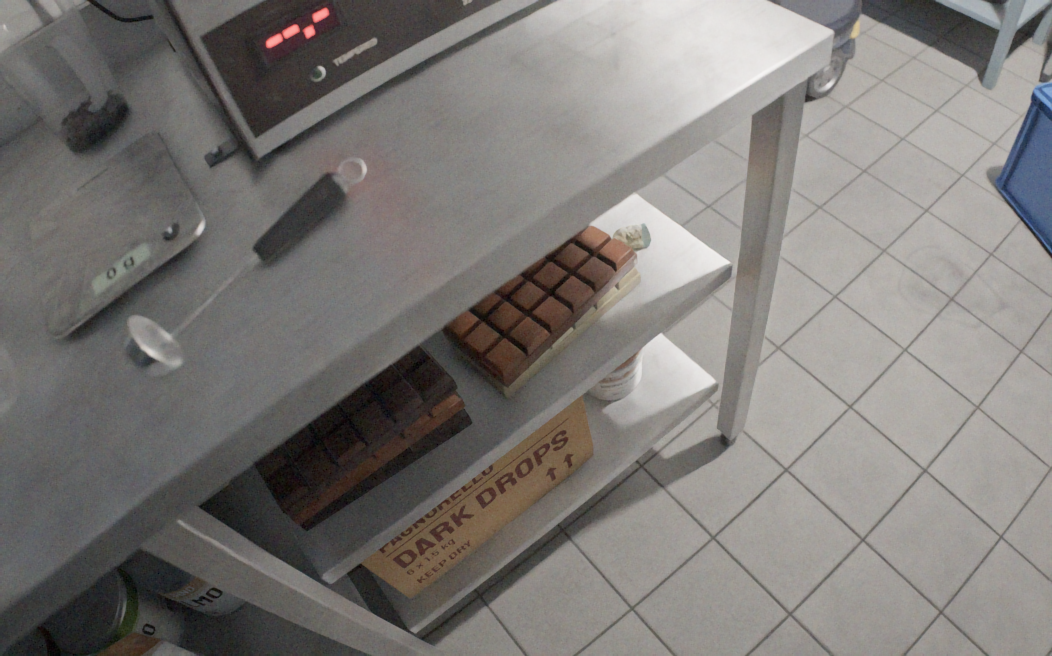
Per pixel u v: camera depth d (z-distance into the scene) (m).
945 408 1.280
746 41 0.589
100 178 0.607
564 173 0.518
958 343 1.358
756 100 0.575
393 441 0.753
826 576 1.140
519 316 0.819
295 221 0.506
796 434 1.308
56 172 0.670
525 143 0.546
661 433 1.126
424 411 0.756
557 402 0.820
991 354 1.328
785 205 0.782
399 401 0.737
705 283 0.884
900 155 1.699
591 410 1.163
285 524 1.120
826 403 1.334
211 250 0.535
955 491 1.180
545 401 0.820
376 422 0.726
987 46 1.941
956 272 1.461
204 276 0.518
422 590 1.024
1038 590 1.041
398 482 0.786
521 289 0.841
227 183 0.585
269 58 0.515
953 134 1.721
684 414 1.140
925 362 1.347
